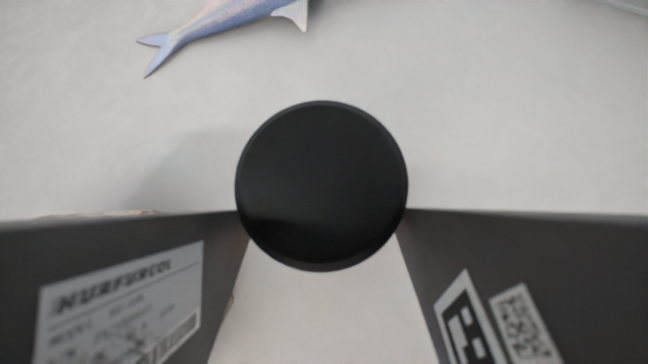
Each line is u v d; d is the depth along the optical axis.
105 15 0.219
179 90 0.196
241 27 0.201
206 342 0.069
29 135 0.204
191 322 0.061
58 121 0.203
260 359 0.153
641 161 0.150
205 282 0.069
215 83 0.194
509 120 0.164
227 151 0.182
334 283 0.157
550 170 0.155
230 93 0.190
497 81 0.169
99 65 0.209
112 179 0.188
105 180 0.188
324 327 0.152
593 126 0.157
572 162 0.155
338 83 0.182
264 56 0.193
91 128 0.198
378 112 0.175
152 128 0.192
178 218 0.057
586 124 0.158
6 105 0.212
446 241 0.062
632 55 0.163
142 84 0.201
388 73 0.179
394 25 0.186
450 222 0.060
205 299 0.069
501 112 0.165
